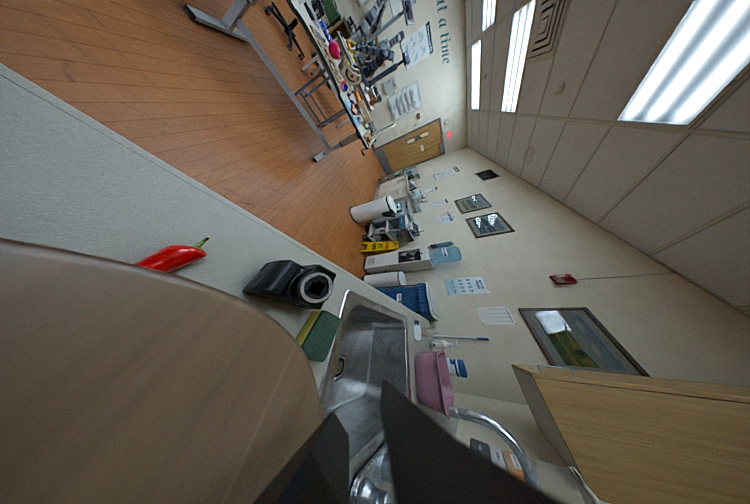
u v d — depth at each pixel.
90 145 0.142
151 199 0.165
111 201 0.144
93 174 0.140
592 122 1.490
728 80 0.836
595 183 1.629
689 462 0.404
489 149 3.613
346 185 2.608
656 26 1.001
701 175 1.004
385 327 0.774
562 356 1.179
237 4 1.177
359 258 2.319
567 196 1.996
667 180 1.149
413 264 2.061
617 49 1.196
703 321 1.046
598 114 1.431
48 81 0.576
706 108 0.915
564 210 2.027
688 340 1.019
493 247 2.066
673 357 0.999
